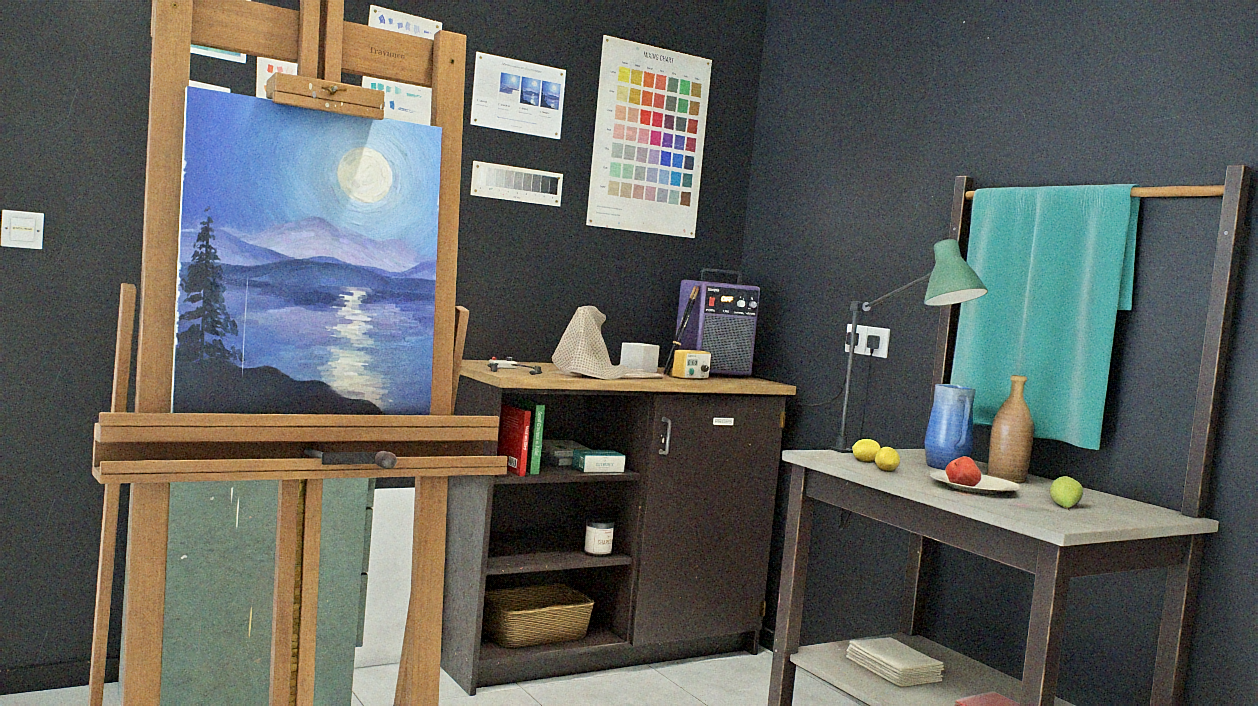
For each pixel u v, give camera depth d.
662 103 3.392
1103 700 2.409
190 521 1.948
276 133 1.605
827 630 3.191
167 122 1.540
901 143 3.018
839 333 3.202
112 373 2.632
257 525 2.013
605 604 3.186
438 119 1.764
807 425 3.307
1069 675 2.486
